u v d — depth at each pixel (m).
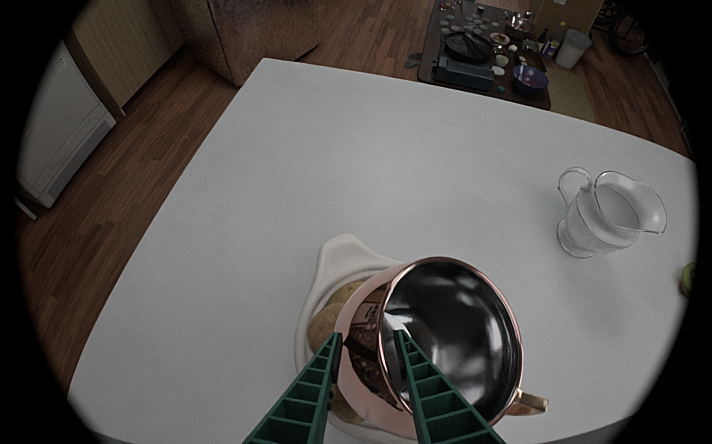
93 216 1.390
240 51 1.668
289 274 0.360
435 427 0.078
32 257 1.255
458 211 0.412
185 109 1.790
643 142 0.505
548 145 0.484
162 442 0.263
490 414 0.126
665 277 0.366
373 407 0.126
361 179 0.435
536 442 0.272
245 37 1.626
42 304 1.144
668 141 1.831
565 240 0.384
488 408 0.139
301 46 1.975
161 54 1.884
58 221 1.367
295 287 0.352
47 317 1.117
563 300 0.351
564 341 0.325
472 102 0.531
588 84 2.085
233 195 0.415
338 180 0.433
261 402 0.290
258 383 0.299
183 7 1.616
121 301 0.334
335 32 2.272
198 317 0.330
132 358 0.303
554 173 0.453
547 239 0.394
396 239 0.388
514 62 1.589
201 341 0.317
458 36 1.492
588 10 1.908
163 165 1.562
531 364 0.313
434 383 0.099
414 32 2.310
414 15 2.465
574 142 0.492
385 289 0.140
